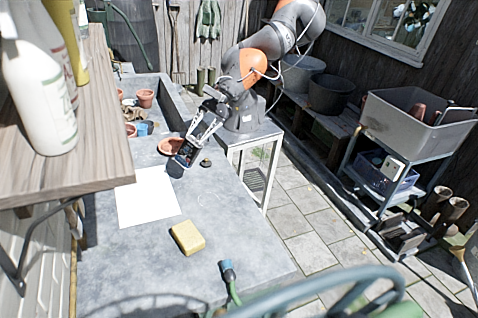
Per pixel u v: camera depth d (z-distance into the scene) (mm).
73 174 403
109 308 754
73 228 625
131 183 427
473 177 2183
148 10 2235
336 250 2063
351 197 2448
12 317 439
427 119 2339
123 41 2187
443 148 2031
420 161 2011
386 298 303
